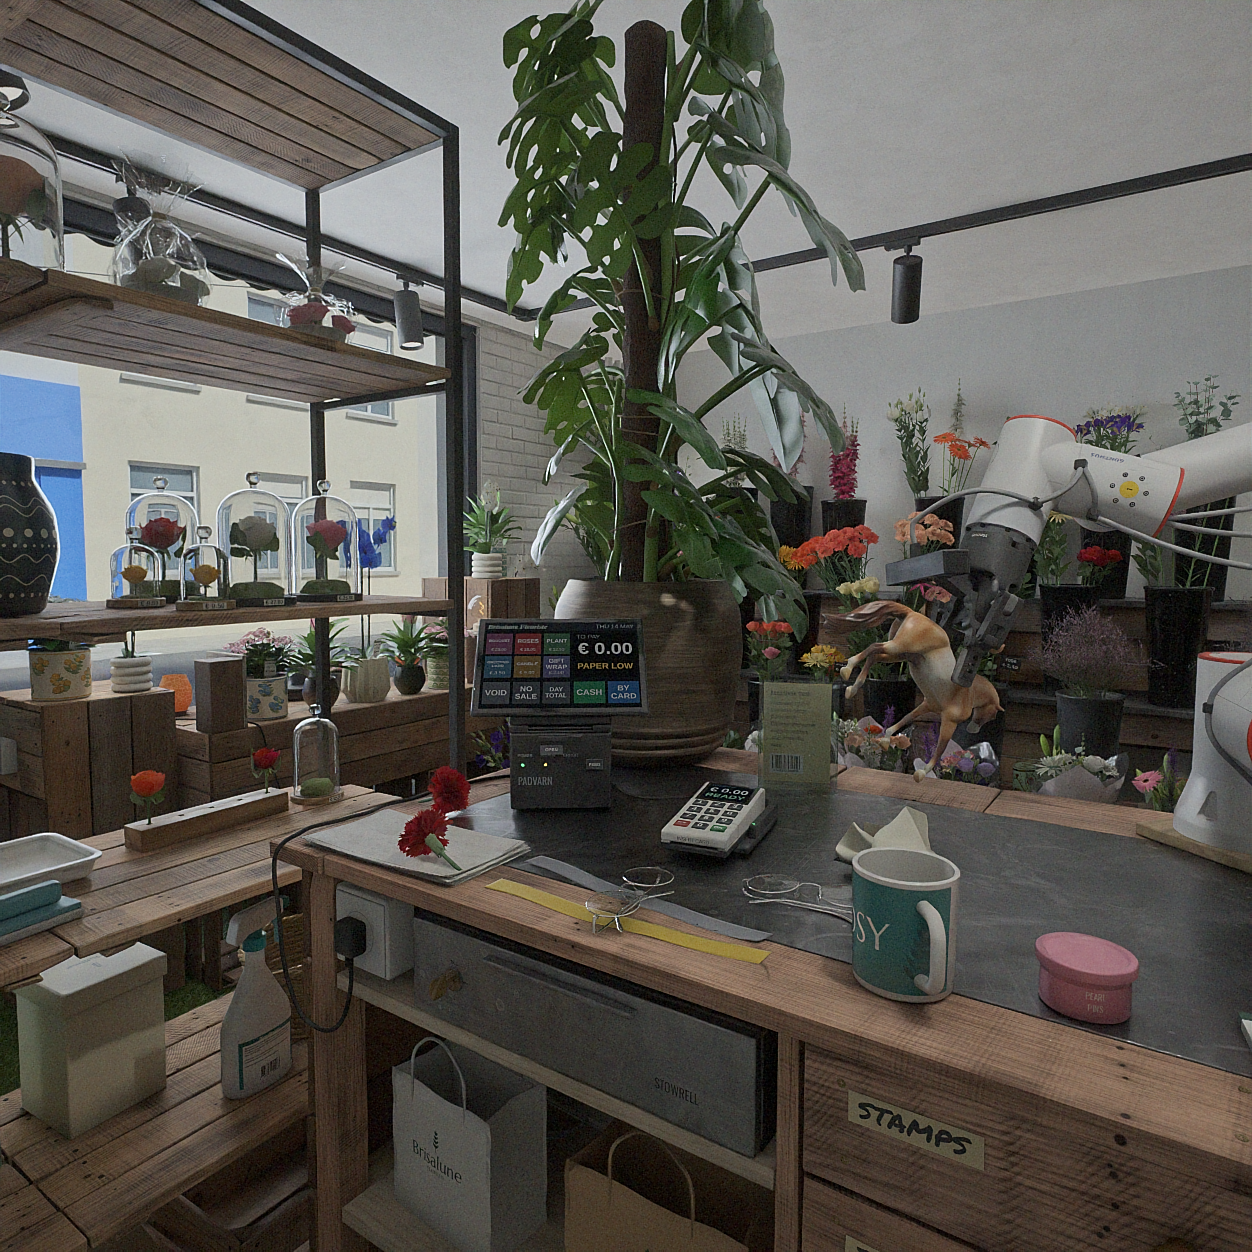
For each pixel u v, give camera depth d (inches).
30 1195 40.81
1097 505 35.43
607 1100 30.24
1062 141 87.91
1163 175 94.82
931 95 79.22
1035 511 35.99
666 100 51.72
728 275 68.19
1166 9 66.70
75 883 44.48
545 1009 31.66
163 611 42.29
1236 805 37.03
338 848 37.60
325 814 56.47
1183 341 129.71
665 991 27.42
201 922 103.49
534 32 69.85
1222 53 72.50
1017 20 68.12
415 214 107.17
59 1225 39.02
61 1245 37.88
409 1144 39.16
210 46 44.21
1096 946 25.75
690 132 63.69
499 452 159.85
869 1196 24.71
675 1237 30.29
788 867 36.36
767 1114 27.54
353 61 74.02
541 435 169.66
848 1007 25.08
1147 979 26.79
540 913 31.62
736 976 26.92
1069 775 99.23
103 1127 45.69
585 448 182.00
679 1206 35.08
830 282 133.29
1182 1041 23.36
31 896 38.88
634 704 43.85
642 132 52.18
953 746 113.22
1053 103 80.56
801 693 49.22
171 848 49.94
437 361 160.76
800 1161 26.27
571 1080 31.17
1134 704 117.40
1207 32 69.60
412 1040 45.57
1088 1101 20.77
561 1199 40.38
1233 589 127.86
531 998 32.04
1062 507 36.67
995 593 35.25
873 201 102.87
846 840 36.80
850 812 44.21
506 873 35.57
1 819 89.55
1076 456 35.88
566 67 52.00
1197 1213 20.05
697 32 50.08
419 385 56.30
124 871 46.20
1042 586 123.29
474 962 33.70
